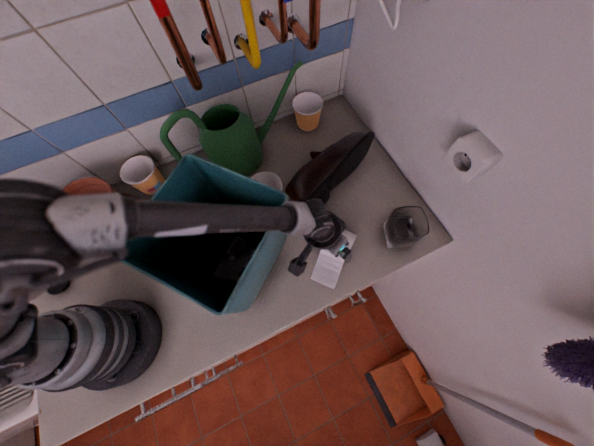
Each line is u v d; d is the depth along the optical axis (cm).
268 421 125.1
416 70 53.4
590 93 30.9
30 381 36.9
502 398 74.9
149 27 47.6
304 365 133.8
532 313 52.3
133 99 57.2
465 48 42.3
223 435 123.6
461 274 68.1
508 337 61.8
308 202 37.2
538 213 42.7
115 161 68.5
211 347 57.0
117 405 53.4
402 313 121.0
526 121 38.5
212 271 62.5
